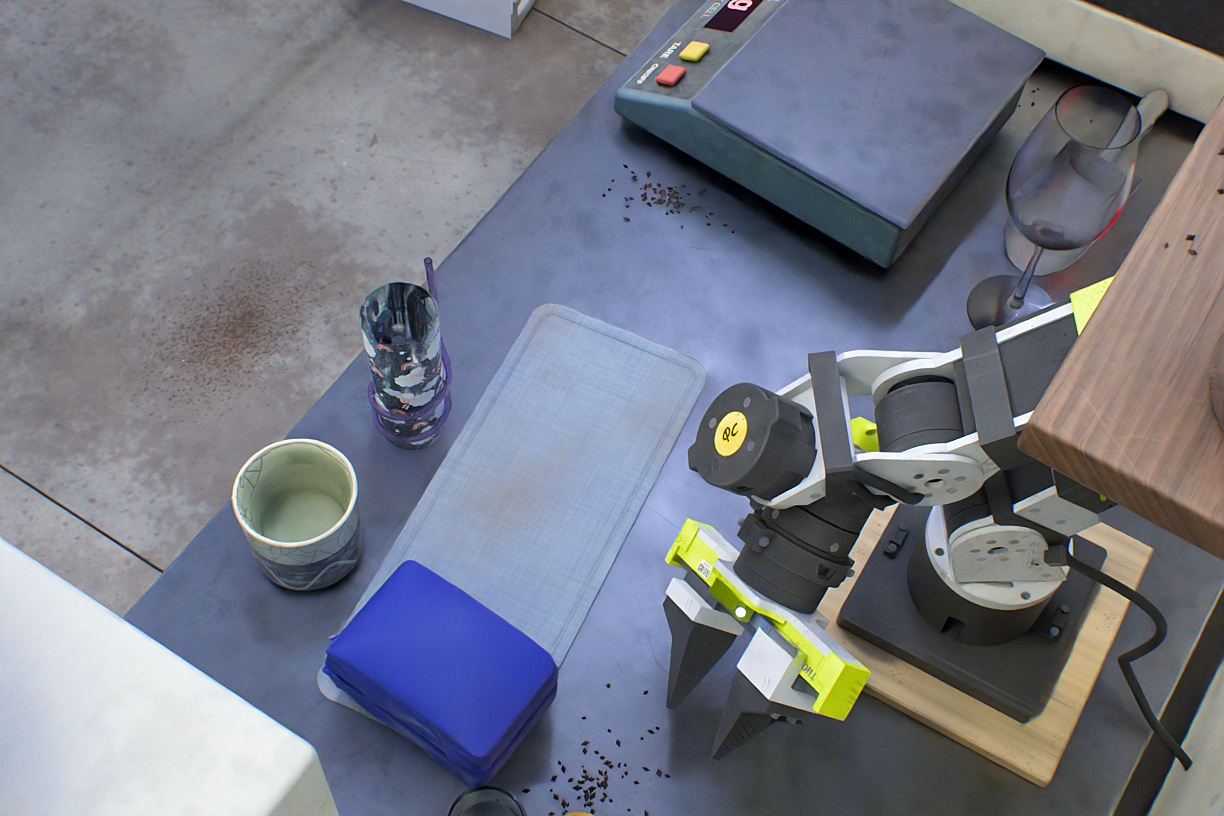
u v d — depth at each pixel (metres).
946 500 0.903
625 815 1.019
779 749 1.048
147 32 2.427
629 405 1.173
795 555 0.923
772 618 0.939
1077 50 1.339
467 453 1.145
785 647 0.909
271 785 0.481
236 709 0.492
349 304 2.193
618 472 1.144
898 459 0.859
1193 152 0.670
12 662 0.496
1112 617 1.096
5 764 0.479
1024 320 0.866
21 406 2.081
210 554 1.095
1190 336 0.620
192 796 0.477
